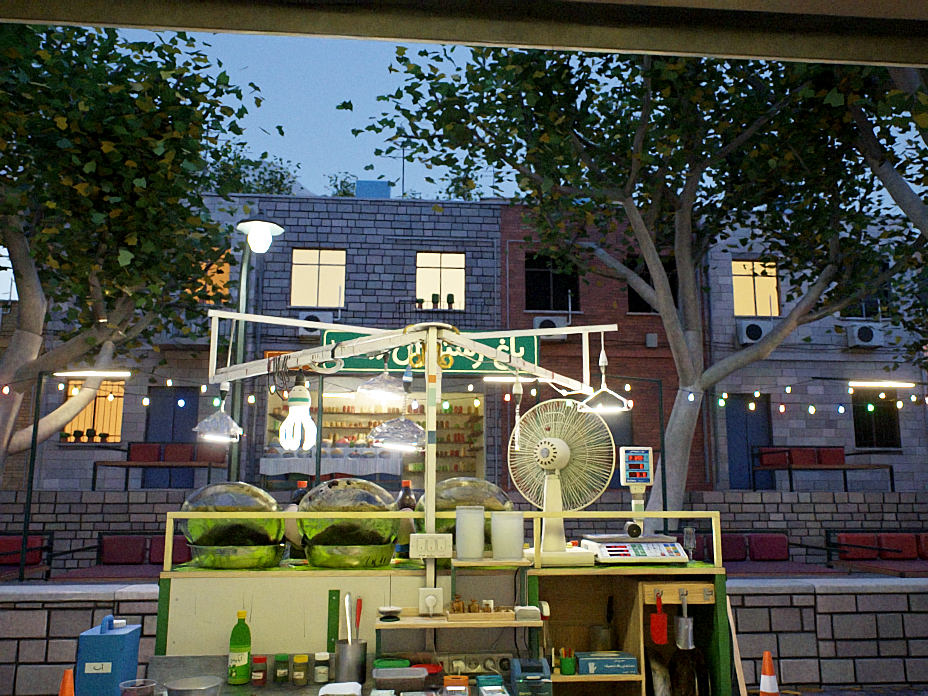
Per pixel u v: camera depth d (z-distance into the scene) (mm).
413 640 2898
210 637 2839
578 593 3416
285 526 3206
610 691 3339
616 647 3336
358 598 2894
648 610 3429
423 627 2713
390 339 3177
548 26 1777
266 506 2944
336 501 2955
